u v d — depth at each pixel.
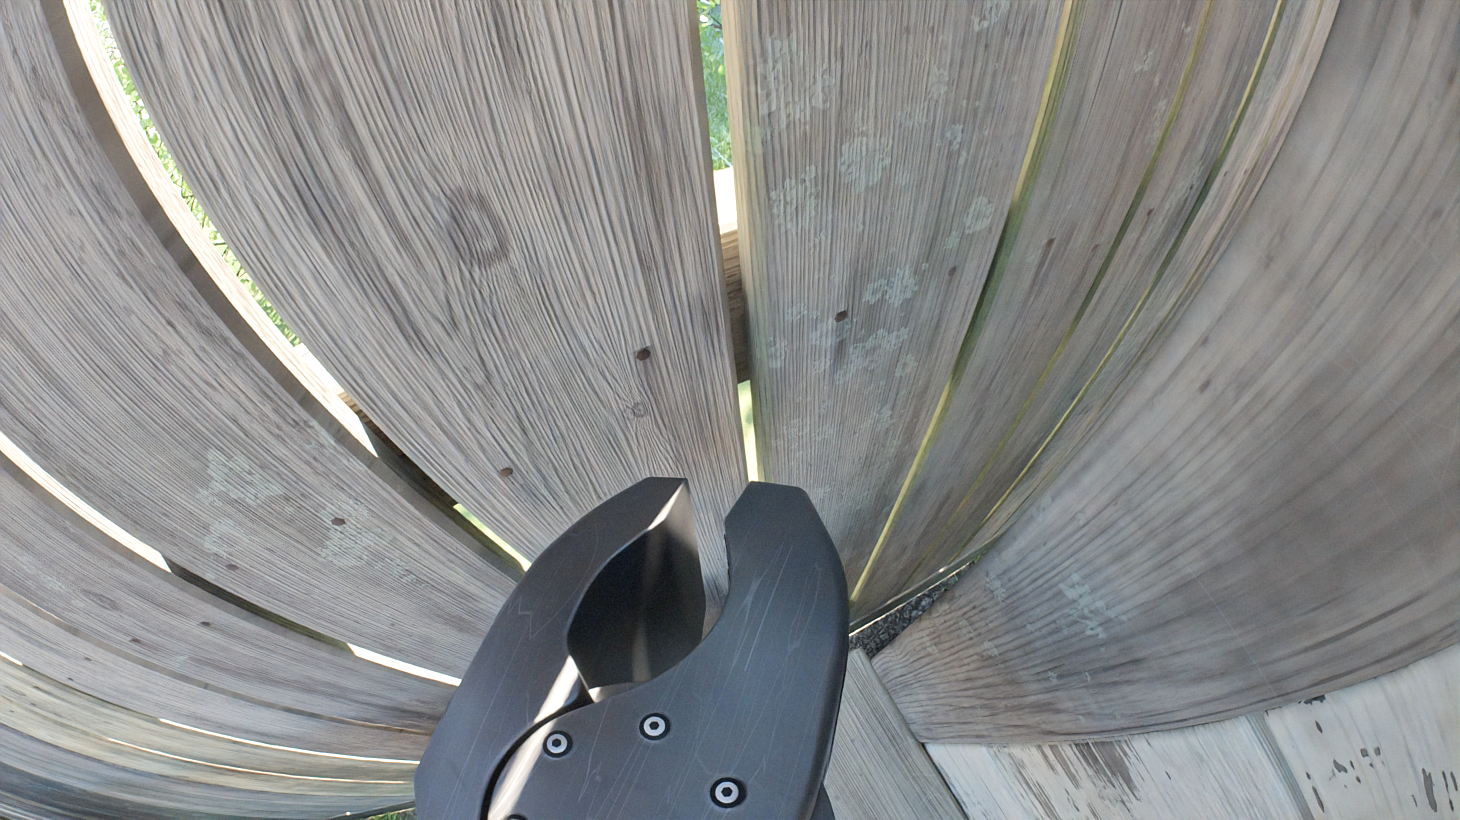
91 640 0.091
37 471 0.052
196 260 0.068
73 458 0.060
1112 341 0.414
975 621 0.137
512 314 0.127
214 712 0.183
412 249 0.099
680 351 0.169
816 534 0.119
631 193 0.118
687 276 0.147
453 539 0.184
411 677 0.263
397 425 0.131
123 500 0.080
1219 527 0.054
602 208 0.117
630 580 0.117
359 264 0.093
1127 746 0.086
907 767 0.239
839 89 0.120
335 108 0.067
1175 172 0.239
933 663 0.182
